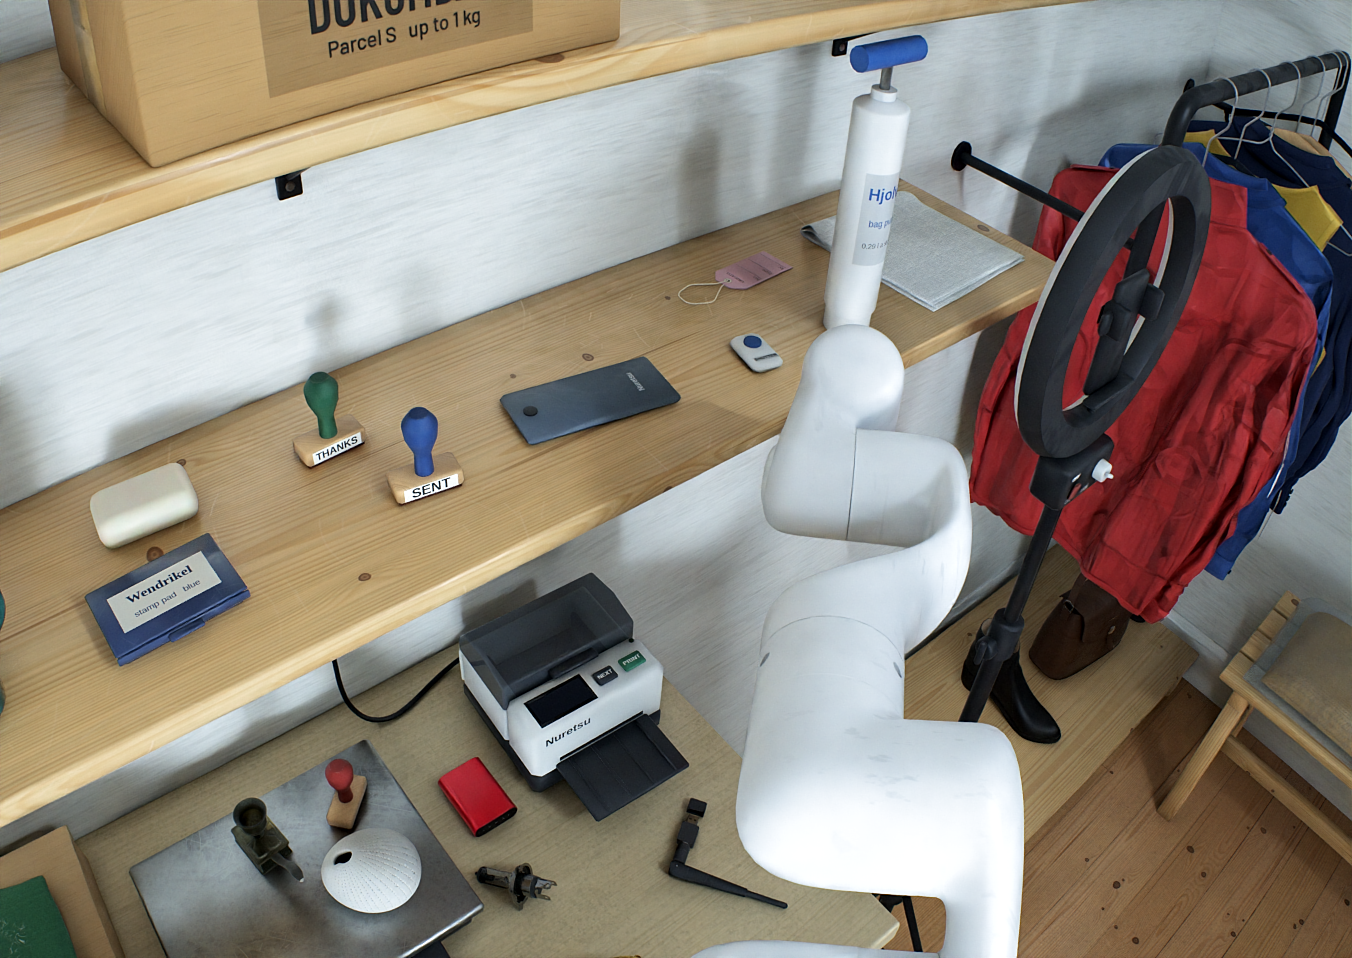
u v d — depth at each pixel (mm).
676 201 1112
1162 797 2116
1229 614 2216
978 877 442
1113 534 1550
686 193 1114
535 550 796
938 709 2150
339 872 935
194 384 867
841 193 930
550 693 1090
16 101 554
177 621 696
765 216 1199
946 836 447
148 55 433
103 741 635
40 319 745
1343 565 1909
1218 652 2265
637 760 1099
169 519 776
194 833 1018
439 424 890
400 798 1064
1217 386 1302
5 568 748
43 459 807
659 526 1423
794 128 1163
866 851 459
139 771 1059
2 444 775
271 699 1131
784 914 1015
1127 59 1566
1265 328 1210
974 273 1106
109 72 473
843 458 669
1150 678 2206
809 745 481
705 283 1073
